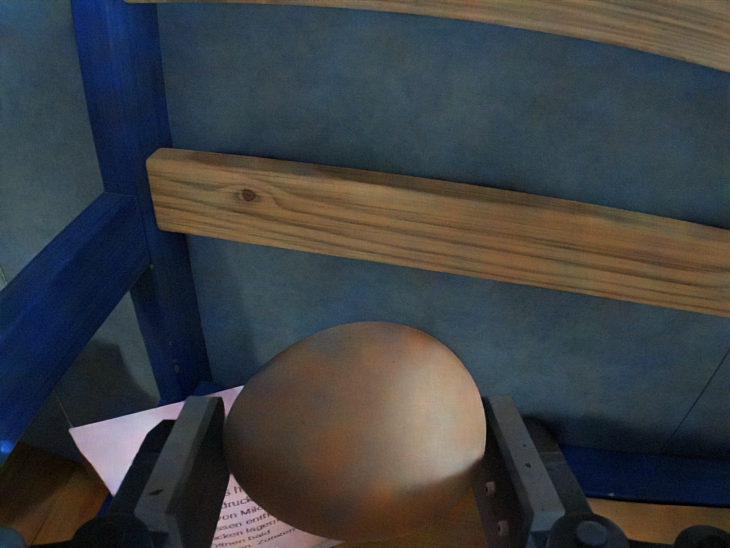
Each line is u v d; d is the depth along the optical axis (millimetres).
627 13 184
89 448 171
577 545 69
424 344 94
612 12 185
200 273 386
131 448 177
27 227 394
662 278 251
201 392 381
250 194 268
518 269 265
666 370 360
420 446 83
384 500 82
